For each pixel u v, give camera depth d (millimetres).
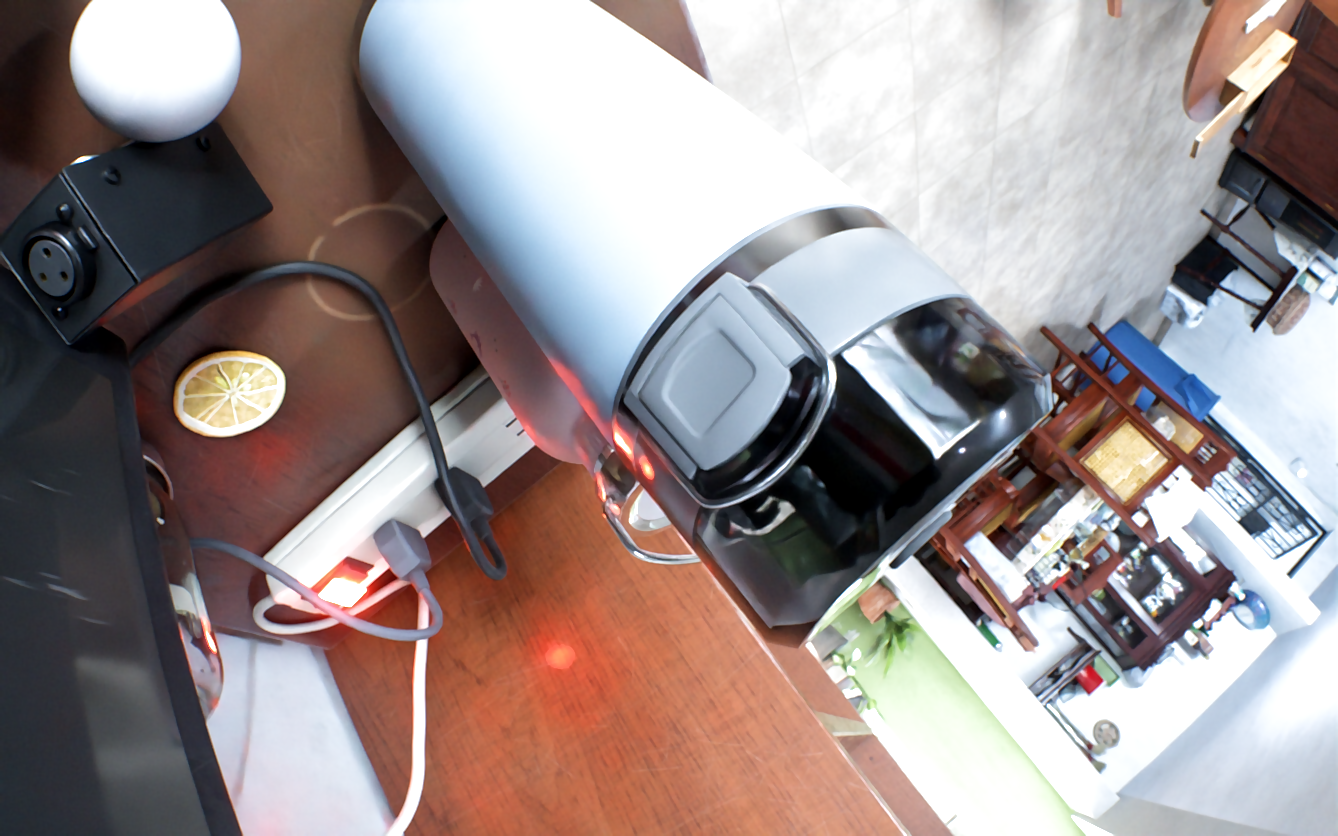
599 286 141
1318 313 3663
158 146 185
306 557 391
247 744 439
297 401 343
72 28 173
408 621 562
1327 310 3582
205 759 133
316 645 506
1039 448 3353
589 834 463
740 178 137
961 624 4548
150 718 126
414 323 354
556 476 571
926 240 2058
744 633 486
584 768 481
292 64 228
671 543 524
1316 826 1969
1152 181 2820
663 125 147
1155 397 3967
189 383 293
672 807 456
